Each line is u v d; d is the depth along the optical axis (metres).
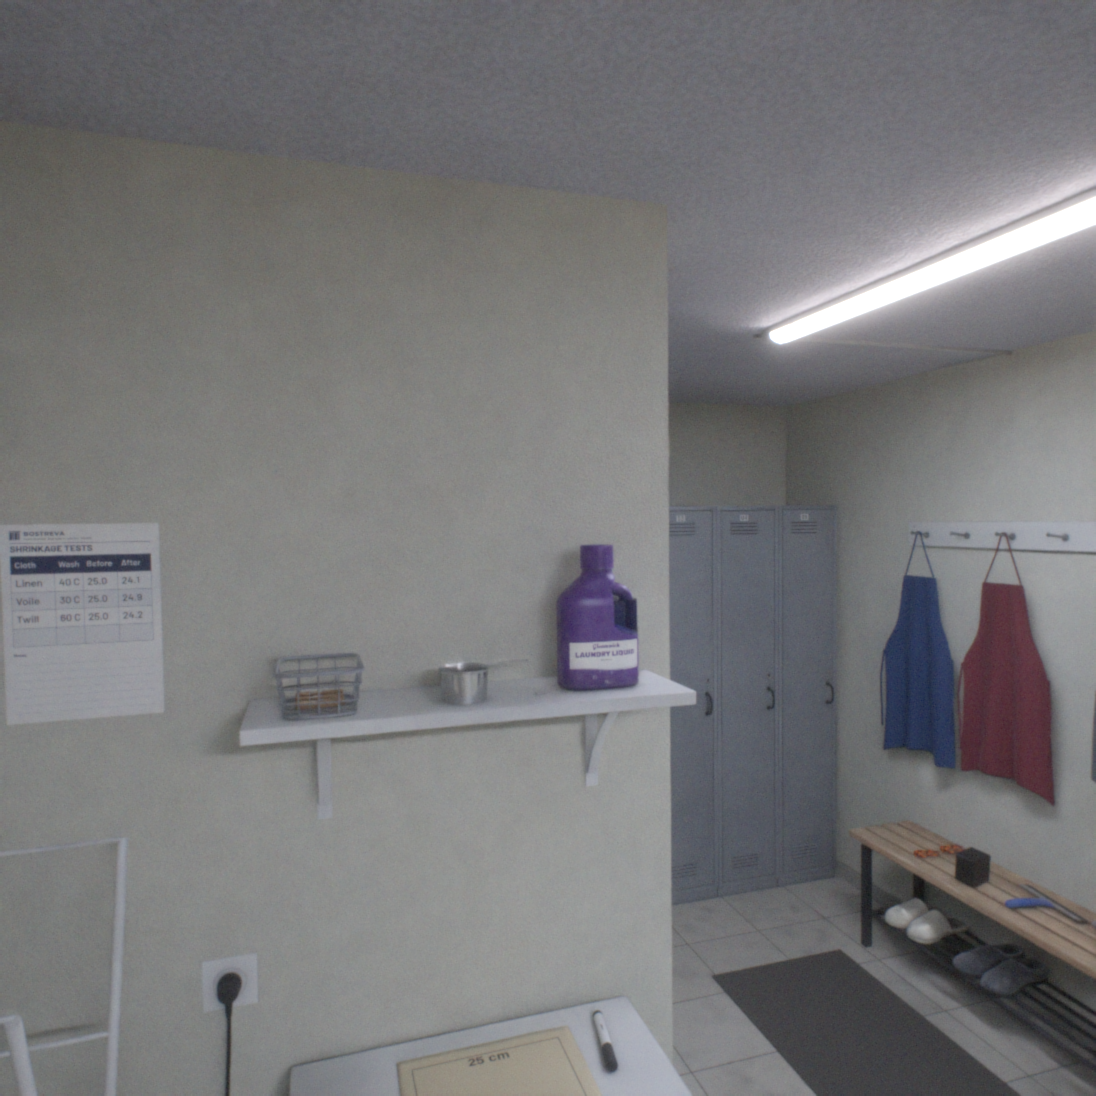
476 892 1.378
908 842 3.070
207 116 1.116
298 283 1.254
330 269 1.268
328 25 0.916
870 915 3.138
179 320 1.204
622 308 1.422
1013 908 2.556
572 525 1.408
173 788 1.225
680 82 1.042
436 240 1.317
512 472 1.371
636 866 1.470
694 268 1.812
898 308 2.188
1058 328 2.455
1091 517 2.513
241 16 0.899
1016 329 2.459
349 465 1.287
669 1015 1.501
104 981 1.206
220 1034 1.259
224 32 0.928
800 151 1.242
